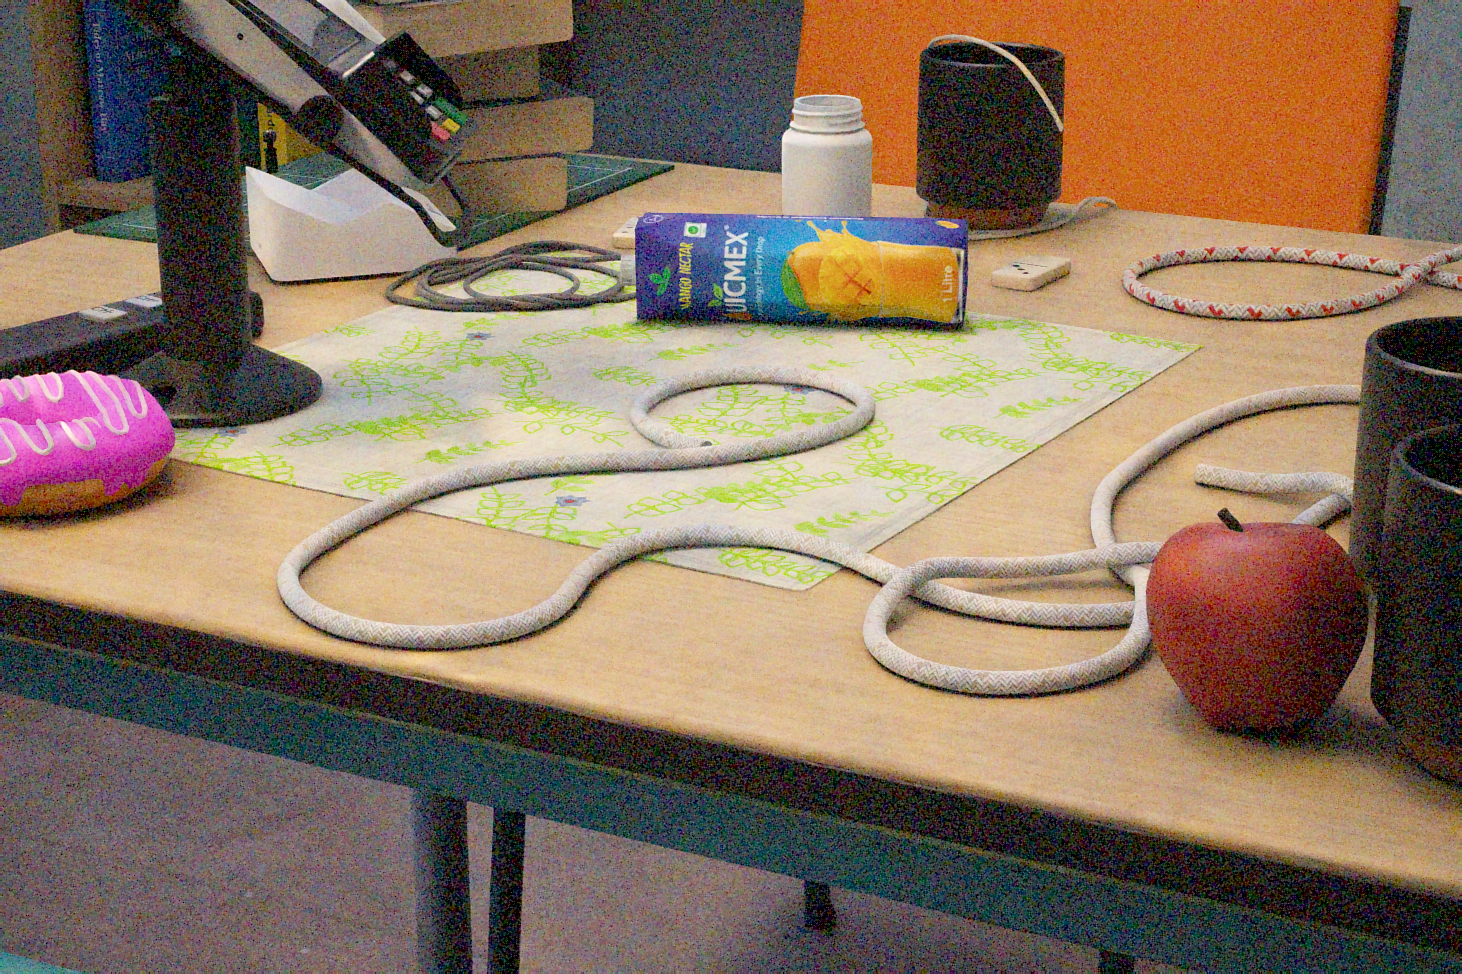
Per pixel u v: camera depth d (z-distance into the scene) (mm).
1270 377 1215
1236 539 826
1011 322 1303
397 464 1098
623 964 2210
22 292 1372
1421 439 815
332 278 1397
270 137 1625
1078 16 1883
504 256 1407
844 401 1179
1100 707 860
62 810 2493
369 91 1103
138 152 2959
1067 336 1279
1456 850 762
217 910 2303
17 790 2535
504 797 960
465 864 1846
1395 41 1797
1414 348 943
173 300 1160
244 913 2298
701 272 1286
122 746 2630
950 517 1035
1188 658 827
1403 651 792
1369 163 1791
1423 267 1361
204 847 2418
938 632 922
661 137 2887
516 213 1527
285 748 1003
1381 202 1813
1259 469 1089
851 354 1251
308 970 2203
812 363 1237
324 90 1103
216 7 1096
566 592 939
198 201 1143
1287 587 813
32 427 1033
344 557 996
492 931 1812
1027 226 1488
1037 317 1316
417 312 1327
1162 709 858
